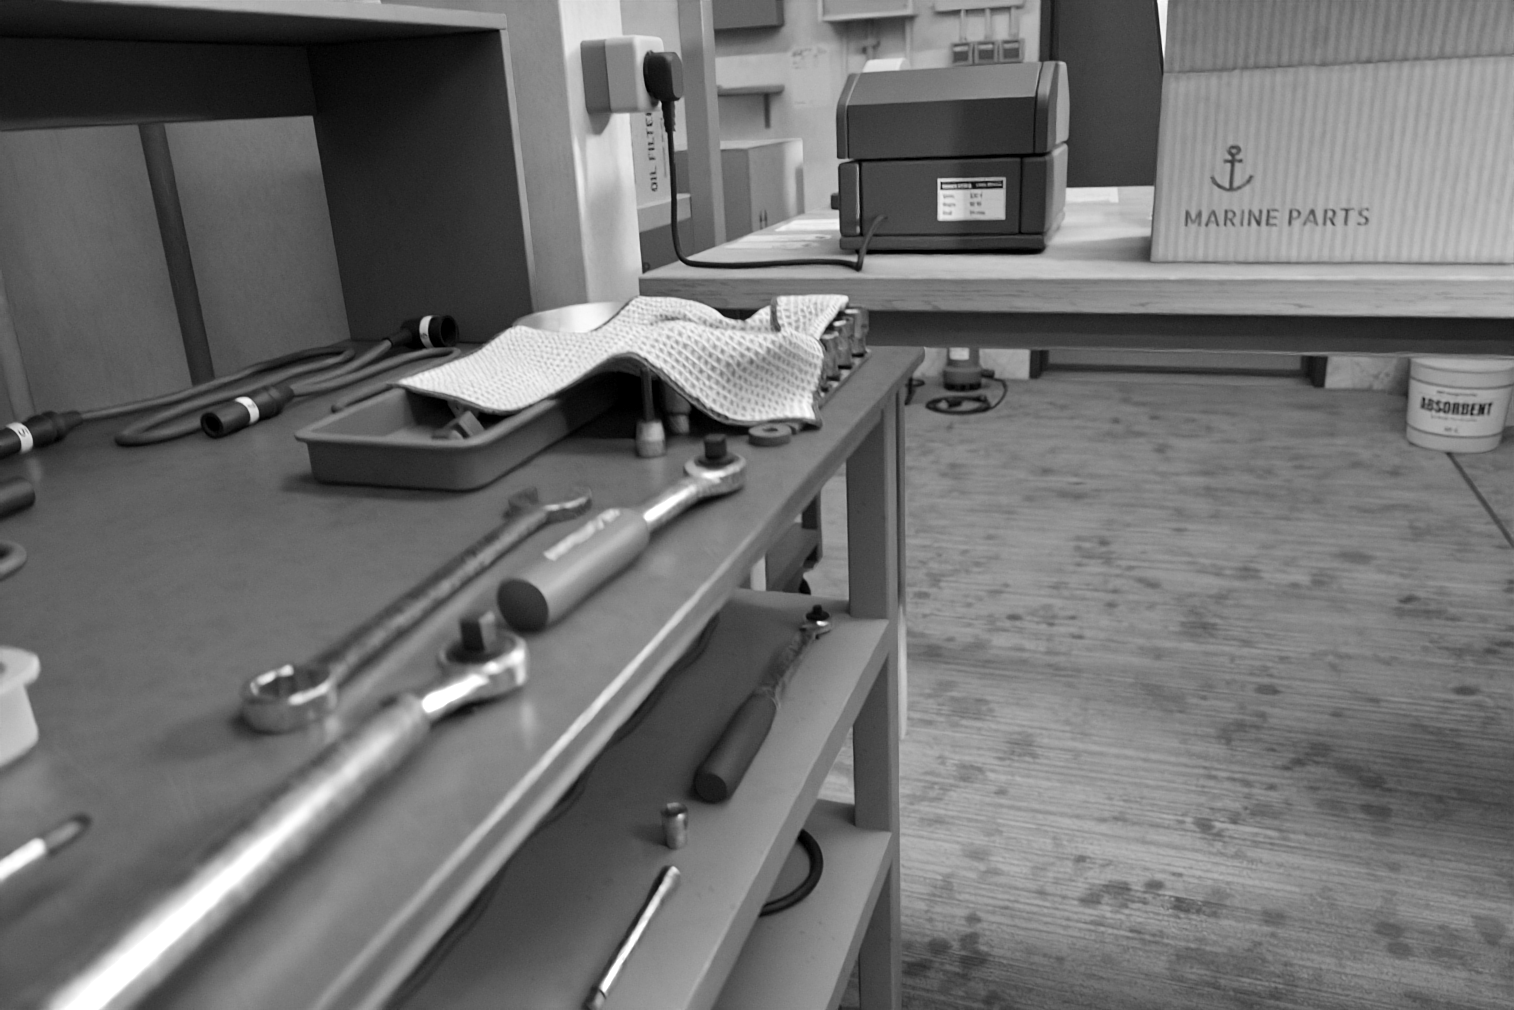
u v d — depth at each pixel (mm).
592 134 1032
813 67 4124
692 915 618
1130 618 2331
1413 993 1356
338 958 284
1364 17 827
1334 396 3815
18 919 304
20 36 738
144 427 784
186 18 681
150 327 1232
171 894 273
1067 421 3695
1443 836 1627
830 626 927
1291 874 1567
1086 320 951
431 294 1022
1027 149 993
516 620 452
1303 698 2002
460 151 966
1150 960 1428
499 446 640
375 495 628
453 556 536
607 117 1057
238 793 356
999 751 1892
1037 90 983
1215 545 2668
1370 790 1739
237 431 774
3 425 1358
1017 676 2127
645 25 4275
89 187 1195
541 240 1043
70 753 384
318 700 393
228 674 433
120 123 812
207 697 417
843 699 829
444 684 384
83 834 339
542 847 681
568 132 999
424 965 581
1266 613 2322
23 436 739
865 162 1044
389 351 1009
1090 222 1230
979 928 1498
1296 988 1373
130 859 326
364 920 297
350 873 315
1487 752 1818
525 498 585
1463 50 815
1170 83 893
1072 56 3969
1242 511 2864
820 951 882
